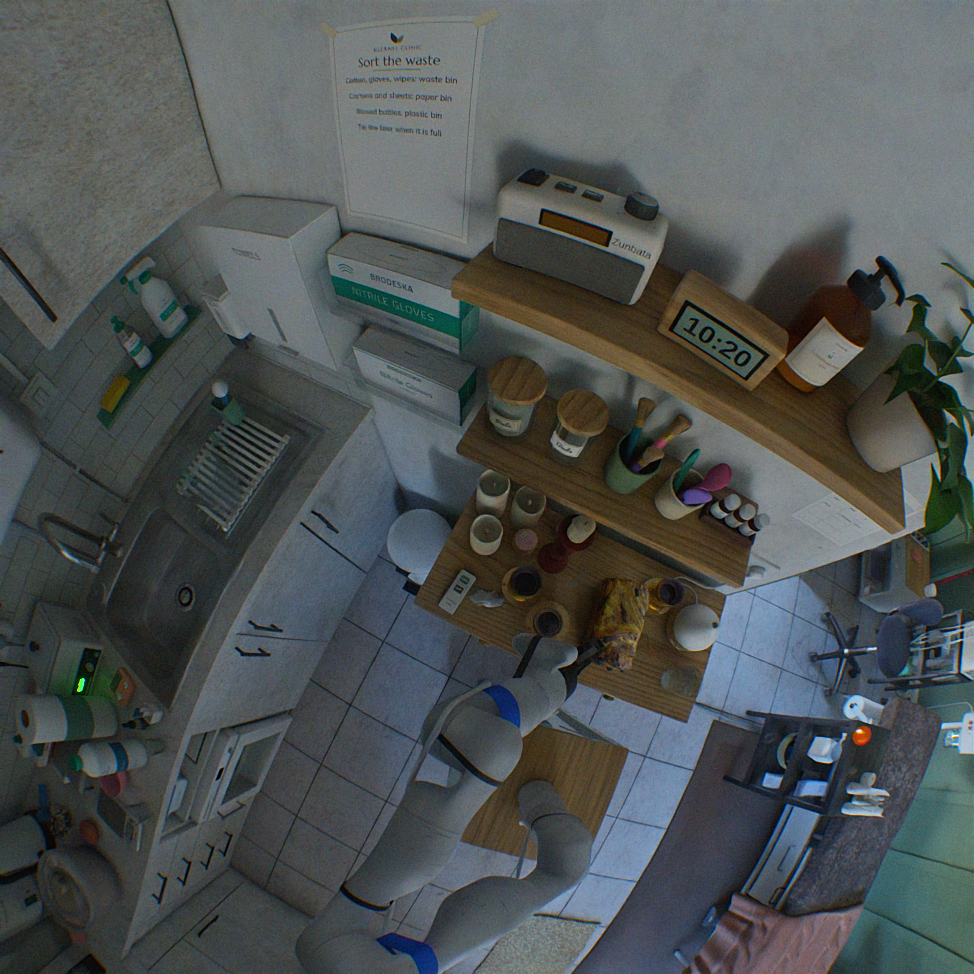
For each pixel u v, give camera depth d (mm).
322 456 906
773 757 1356
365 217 449
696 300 264
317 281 500
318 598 1190
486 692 401
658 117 226
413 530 1385
